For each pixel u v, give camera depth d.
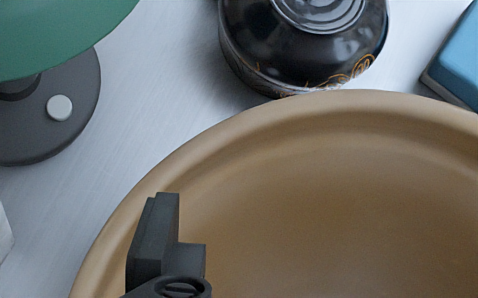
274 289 0.464
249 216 0.428
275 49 0.465
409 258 0.461
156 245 0.167
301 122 0.387
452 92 0.527
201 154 0.366
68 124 0.478
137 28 0.516
